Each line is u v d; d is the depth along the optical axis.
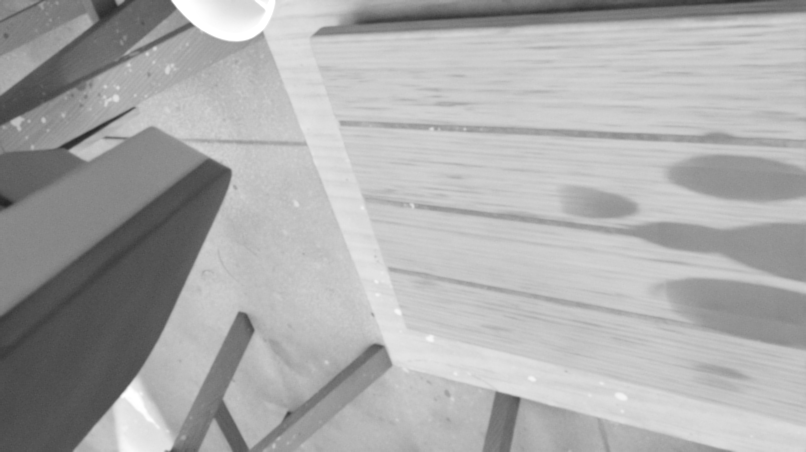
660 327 0.492
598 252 0.488
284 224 2.060
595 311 0.517
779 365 0.456
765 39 0.361
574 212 0.482
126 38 1.555
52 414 0.053
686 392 0.510
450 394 2.046
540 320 0.552
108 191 0.054
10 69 2.474
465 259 0.563
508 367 0.663
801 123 0.372
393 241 0.599
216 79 1.888
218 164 0.064
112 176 0.056
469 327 0.603
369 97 0.529
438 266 0.585
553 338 0.555
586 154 0.453
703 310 0.465
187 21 1.831
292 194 1.966
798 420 0.470
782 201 0.399
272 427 2.816
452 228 0.553
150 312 0.066
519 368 0.655
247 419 2.907
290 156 1.885
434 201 0.548
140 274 0.055
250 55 1.767
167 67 1.284
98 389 0.063
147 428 3.641
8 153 0.062
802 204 0.394
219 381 2.320
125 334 0.061
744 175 0.403
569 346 0.550
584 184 0.466
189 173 0.061
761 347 0.456
